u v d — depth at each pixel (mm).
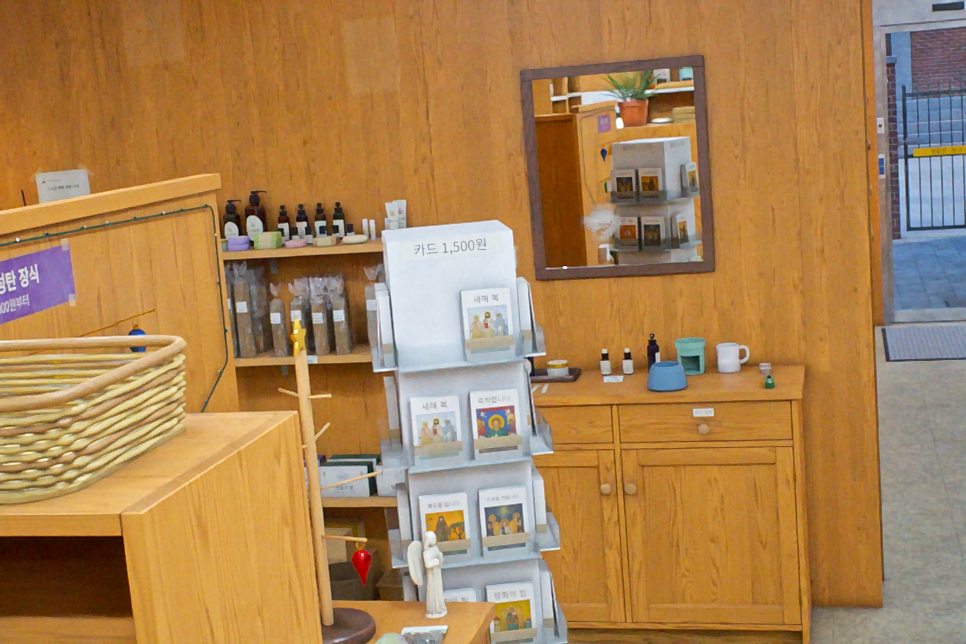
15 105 5225
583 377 4766
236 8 4957
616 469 4519
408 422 2998
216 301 2847
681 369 4465
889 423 7157
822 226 4613
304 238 4983
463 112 4830
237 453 1259
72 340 1411
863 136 4533
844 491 4747
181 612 1143
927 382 7972
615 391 4514
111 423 1208
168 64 5054
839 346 4667
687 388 4472
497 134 4815
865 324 4635
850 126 4538
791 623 4471
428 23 4805
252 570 1280
